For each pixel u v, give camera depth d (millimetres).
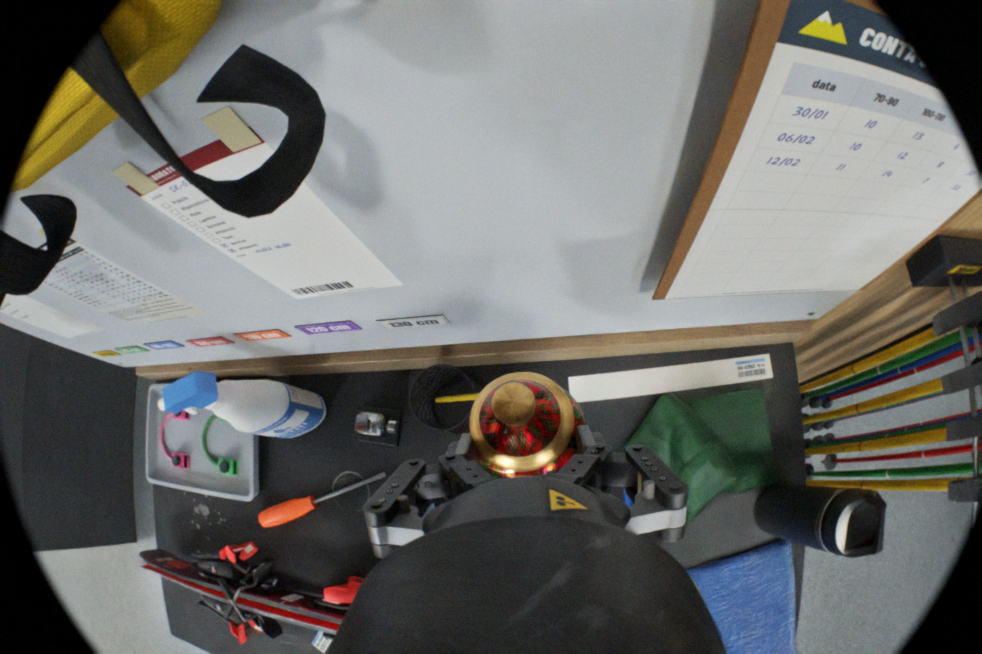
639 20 126
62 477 1182
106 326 419
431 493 227
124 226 225
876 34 81
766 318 483
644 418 594
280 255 300
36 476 1013
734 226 229
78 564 1659
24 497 908
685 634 63
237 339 503
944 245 258
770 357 583
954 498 239
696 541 538
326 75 149
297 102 107
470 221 275
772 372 577
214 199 79
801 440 544
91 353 546
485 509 129
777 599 484
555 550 83
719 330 548
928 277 290
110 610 1549
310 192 229
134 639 1484
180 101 141
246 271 320
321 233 275
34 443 1038
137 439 1766
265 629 524
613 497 176
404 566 89
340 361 619
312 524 626
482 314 450
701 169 216
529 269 348
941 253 261
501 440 244
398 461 632
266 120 168
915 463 1187
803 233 230
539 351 580
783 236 236
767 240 243
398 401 654
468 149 206
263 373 676
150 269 293
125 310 374
